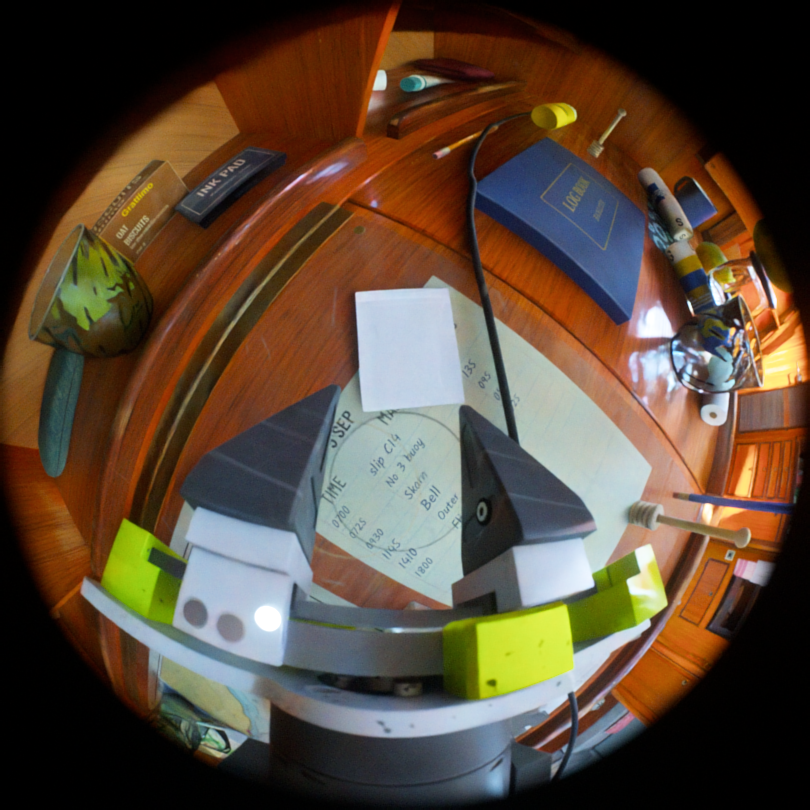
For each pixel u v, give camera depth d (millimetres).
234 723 94
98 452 126
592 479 147
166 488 130
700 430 160
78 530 111
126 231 114
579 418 151
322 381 145
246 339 145
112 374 135
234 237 124
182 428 135
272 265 150
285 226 155
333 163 143
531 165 160
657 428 155
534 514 53
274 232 152
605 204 162
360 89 103
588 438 150
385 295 148
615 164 209
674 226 172
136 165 95
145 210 119
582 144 206
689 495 126
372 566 134
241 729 93
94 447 126
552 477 67
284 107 131
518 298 157
